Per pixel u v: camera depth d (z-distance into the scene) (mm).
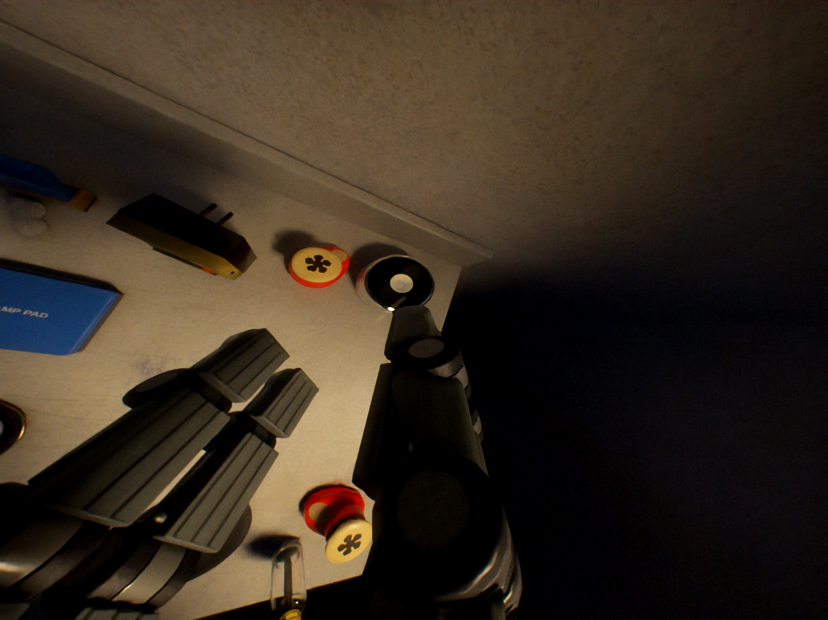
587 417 669
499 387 944
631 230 270
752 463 437
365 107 186
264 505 274
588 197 233
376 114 190
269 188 287
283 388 94
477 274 523
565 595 564
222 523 63
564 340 809
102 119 223
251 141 228
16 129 207
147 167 244
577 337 778
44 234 211
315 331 309
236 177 279
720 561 424
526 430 792
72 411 213
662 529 489
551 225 291
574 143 181
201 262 190
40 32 177
